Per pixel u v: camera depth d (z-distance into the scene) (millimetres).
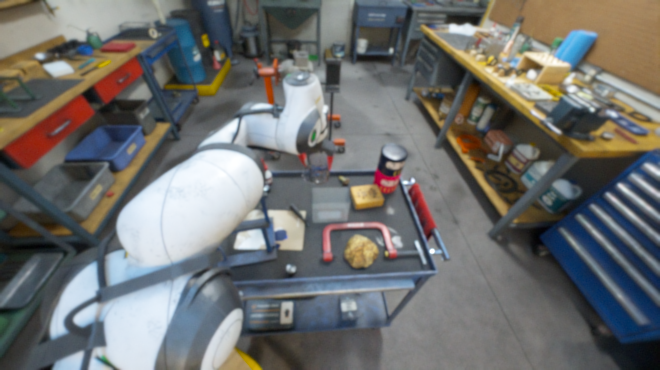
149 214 231
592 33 1679
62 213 1313
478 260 1703
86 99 1563
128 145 1905
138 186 2049
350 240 836
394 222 928
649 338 1174
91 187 1574
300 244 844
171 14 3049
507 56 1998
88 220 1540
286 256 810
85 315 229
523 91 1551
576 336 1388
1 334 1118
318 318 1283
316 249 833
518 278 1621
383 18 3768
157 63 3007
